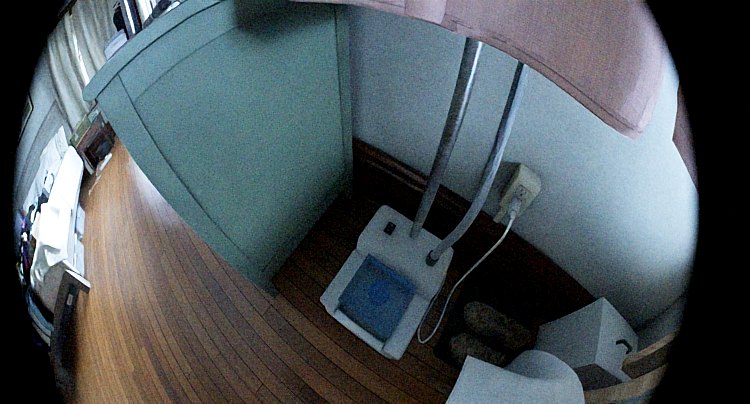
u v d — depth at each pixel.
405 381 0.591
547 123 0.317
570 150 0.302
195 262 0.805
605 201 0.269
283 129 0.457
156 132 0.214
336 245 0.852
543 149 0.357
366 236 0.638
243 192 0.435
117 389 0.365
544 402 0.170
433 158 0.607
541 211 0.446
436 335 0.664
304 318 0.709
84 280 0.577
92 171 1.306
